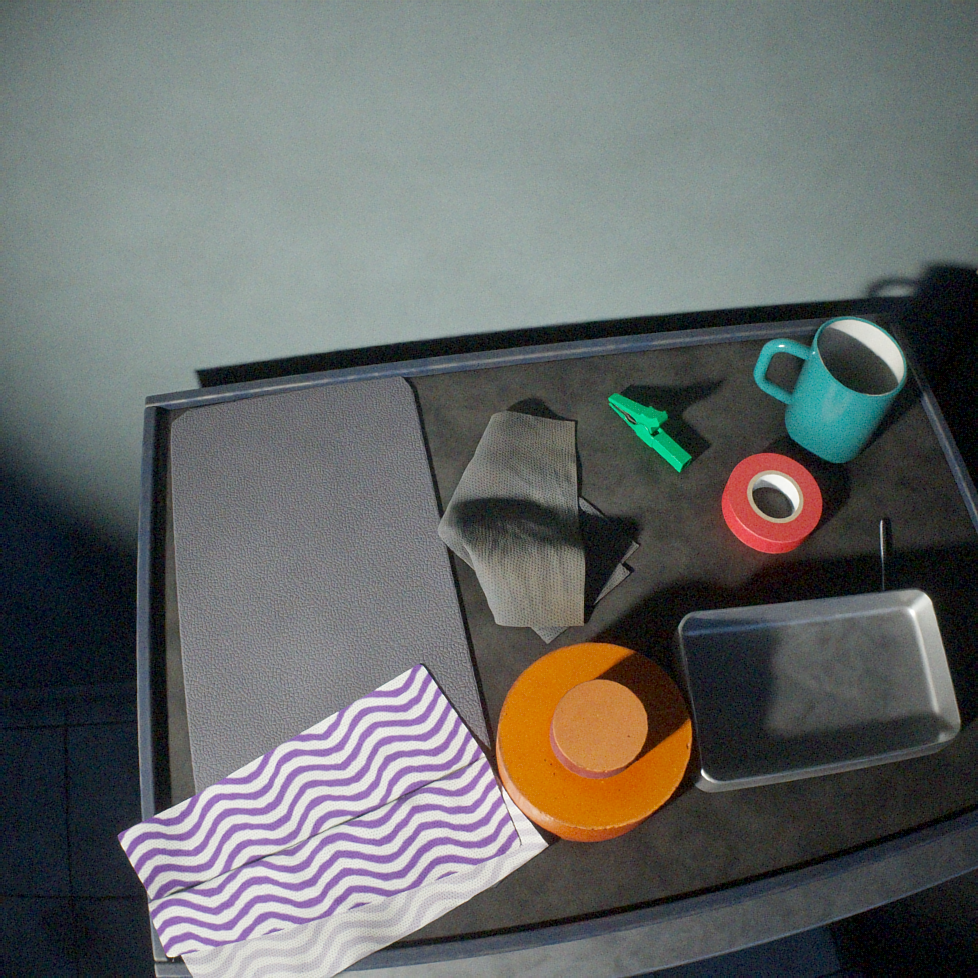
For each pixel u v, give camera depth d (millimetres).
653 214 711
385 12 522
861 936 1197
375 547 668
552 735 534
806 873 533
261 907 522
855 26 564
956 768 574
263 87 554
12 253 625
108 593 1113
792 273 794
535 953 541
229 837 552
